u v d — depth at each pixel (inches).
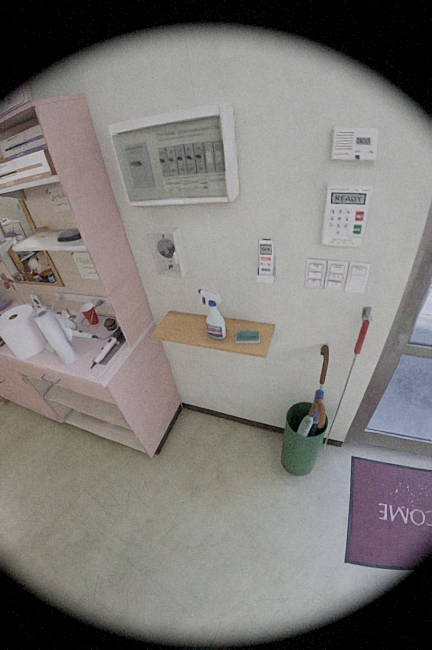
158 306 54.97
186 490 61.96
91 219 38.26
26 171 35.31
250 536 52.95
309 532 51.77
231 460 66.07
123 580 48.86
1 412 86.68
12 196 44.52
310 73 23.63
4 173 36.69
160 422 67.55
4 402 90.03
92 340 55.02
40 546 54.52
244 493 59.79
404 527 48.37
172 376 70.14
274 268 40.17
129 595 46.61
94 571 50.38
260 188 33.63
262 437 69.49
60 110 29.55
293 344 48.74
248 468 64.01
